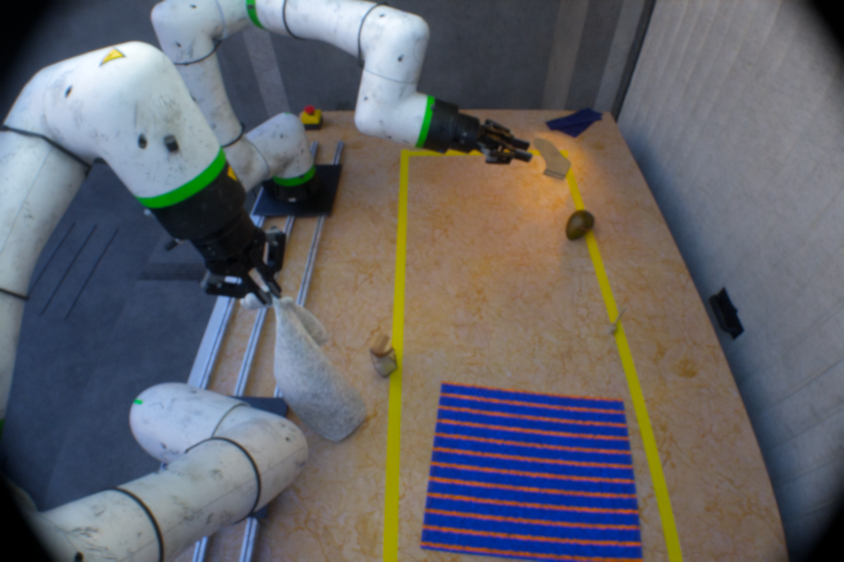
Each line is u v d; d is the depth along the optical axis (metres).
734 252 1.147
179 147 0.363
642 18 1.600
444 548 0.735
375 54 0.704
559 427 0.873
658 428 0.867
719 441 0.842
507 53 2.206
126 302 2.197
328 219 1.282
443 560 0.725
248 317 1.061
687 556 0.707
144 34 2.078
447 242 1.216
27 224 0.345
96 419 1.776
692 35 1.293
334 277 1.139
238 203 0.445
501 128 0.866
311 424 0.804
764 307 1.021
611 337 1.011
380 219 1.279
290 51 2.203
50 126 0.337
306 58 2.237
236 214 0.446
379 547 0.740
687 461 0.820
